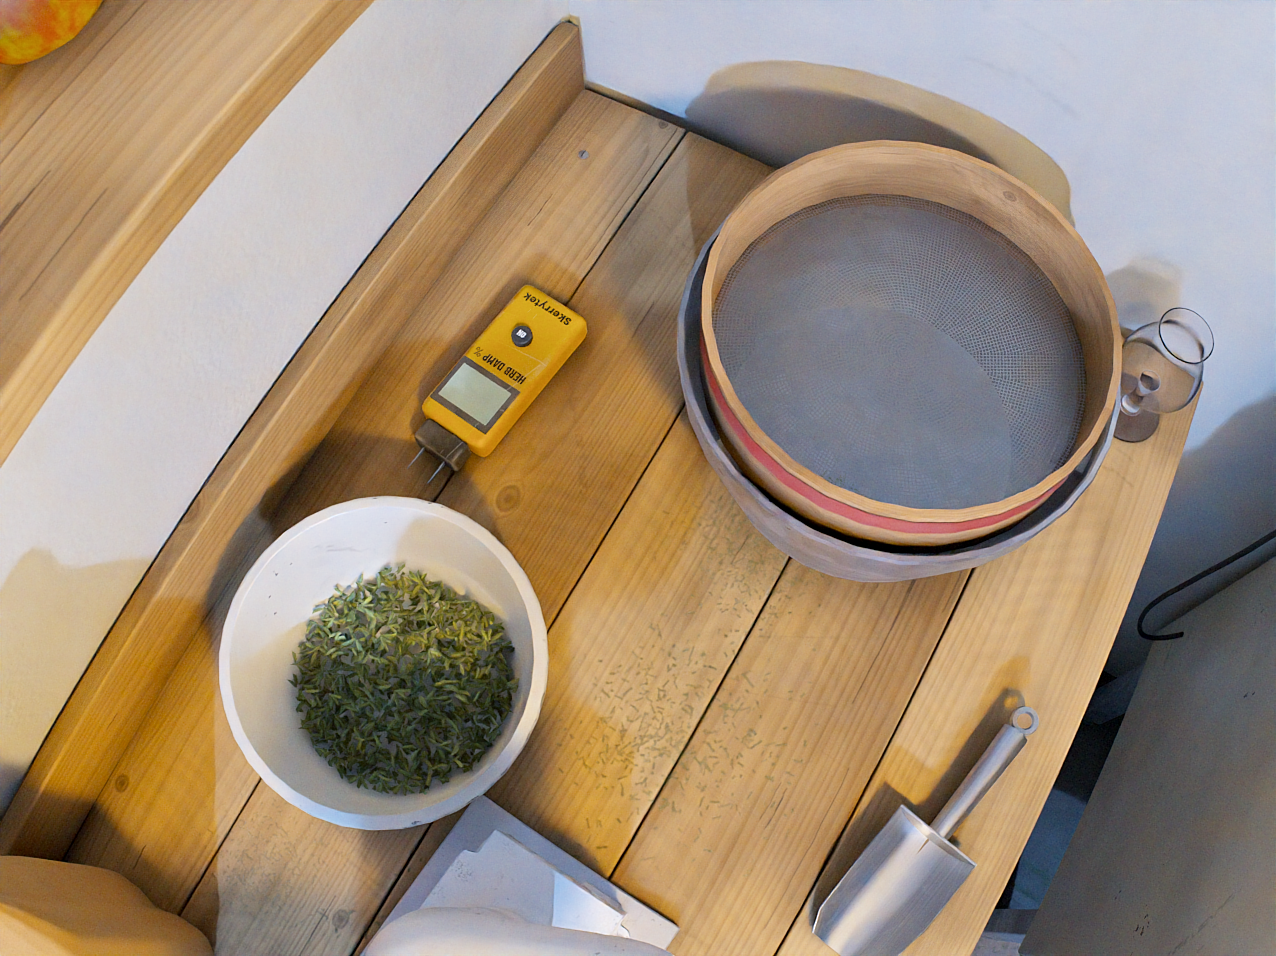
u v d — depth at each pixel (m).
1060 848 1.573
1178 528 1.198
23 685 0.684
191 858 0.779
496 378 0.896
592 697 0.829
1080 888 1.158
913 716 0.818
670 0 0.907
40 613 0.674
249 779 0.804
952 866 0.763
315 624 0.835
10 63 0.347
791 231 0.807
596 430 0.912
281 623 0.804
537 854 0.735
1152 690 1.291
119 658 0.752
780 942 0.757
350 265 0.866
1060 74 0.751
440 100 0.865
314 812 0.700
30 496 0.618
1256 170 0.712
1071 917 1.131
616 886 0.771
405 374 0.934
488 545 0.770
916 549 0.716
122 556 0.745
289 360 0.848
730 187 1.003
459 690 0.796
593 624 0.851
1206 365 0.934
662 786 0.816
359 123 0.775
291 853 0.783
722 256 0.748
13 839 0.696
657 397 0.923
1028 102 0.795
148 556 0.778
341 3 0.374
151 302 0.653
